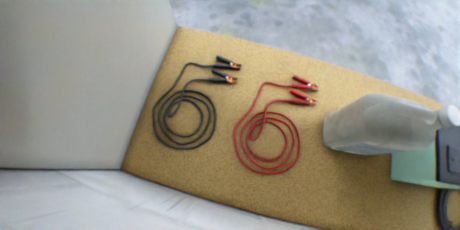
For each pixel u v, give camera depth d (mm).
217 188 544
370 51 850
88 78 355
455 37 898
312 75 637
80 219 197
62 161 334
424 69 829
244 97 617
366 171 550
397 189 532
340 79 634
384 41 869
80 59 321
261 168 558
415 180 448
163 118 593
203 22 890
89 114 384
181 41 676
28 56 223
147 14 487
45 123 280
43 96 265
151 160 566
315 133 584
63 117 316
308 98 597
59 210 195
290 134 584
